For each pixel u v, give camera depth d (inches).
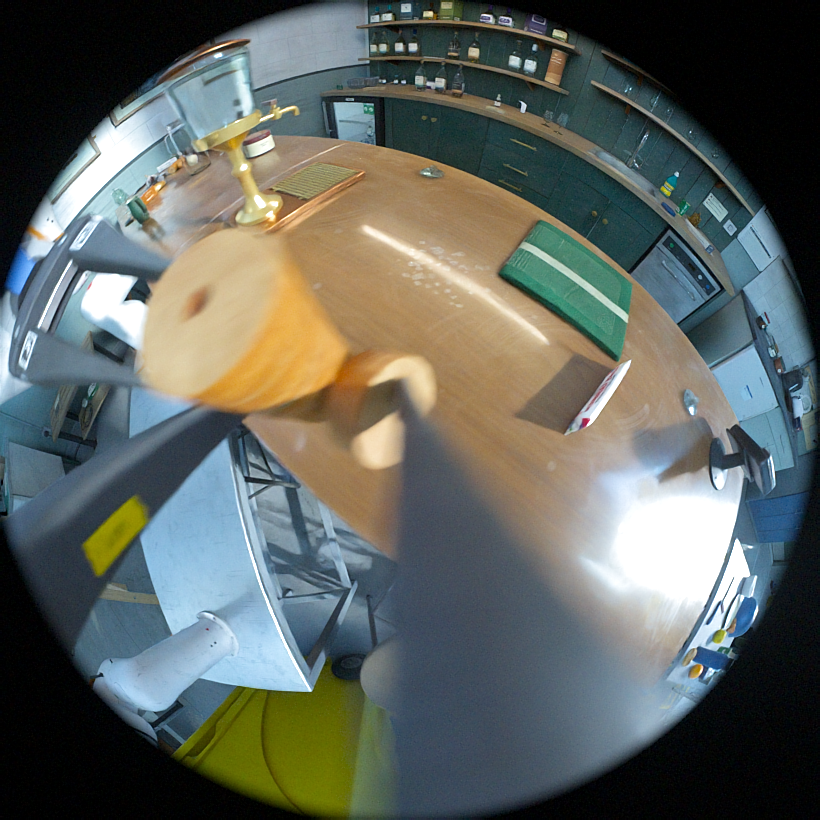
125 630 30.88
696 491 10.75
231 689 31.55
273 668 13.60
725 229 19.39
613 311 13.58
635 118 17.15
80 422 42.37
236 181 18.64
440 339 13.01
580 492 11.08
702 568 8.99
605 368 12.87
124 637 29.71
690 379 13.02
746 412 30.27
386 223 15.42
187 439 2.55
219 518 17.06
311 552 43.58
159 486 2.00
